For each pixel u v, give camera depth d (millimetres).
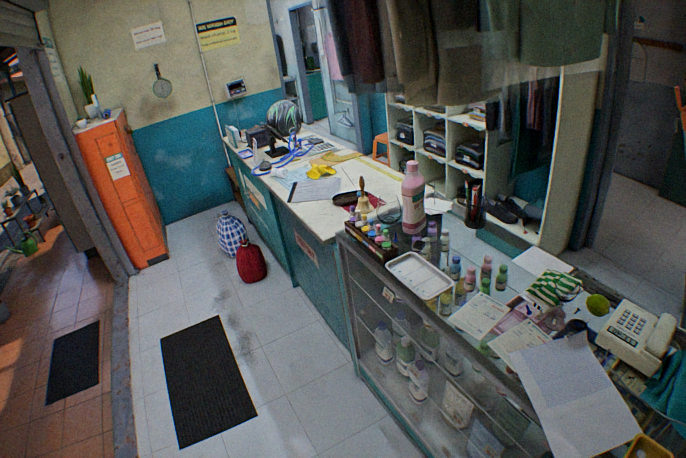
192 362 2018
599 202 2204
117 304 2582
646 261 2133
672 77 2392
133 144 2806
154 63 2944
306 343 2073
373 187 1705
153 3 2691
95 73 2703
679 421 472
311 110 6227
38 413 1681
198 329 2259
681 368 552
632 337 659
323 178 1874
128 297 2652
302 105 6223
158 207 3507
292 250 2206
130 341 2218
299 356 1994
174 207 3642
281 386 1826
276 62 3523
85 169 2388
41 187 6206
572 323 773
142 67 2903
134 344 2191
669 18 2171
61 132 2149
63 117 2150
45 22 2163
